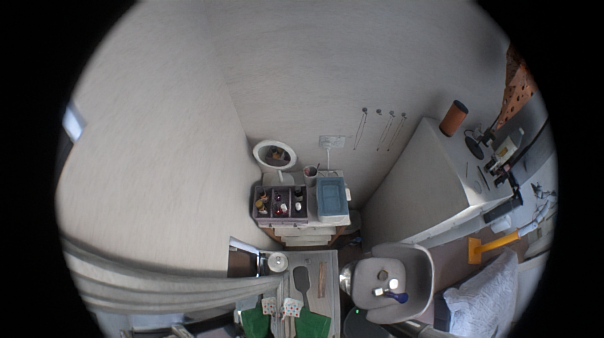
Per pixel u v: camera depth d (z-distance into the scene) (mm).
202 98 321
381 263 841
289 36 316
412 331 460
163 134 210
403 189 768
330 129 658
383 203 1023
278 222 723
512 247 1032
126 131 121
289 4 221
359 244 1516
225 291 259
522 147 465
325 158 836
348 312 1000
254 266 825
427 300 525
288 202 753
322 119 610
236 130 564
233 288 285
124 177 127
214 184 417
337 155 814
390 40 297
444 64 306
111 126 88
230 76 412
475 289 653
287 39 324
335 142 714
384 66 386
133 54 73
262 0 199
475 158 422
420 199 616
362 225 1468
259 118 591
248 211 690
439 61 304
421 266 695
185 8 113
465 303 613
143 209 166
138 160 156
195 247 300
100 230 71
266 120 603
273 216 720
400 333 570
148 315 78
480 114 433
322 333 532
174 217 245
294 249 1514
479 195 338
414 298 636
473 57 211
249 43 321
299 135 687
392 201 895
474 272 1018
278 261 712
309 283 661
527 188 716
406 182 736
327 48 353
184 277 179
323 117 601
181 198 273
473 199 333
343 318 1004
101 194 81
